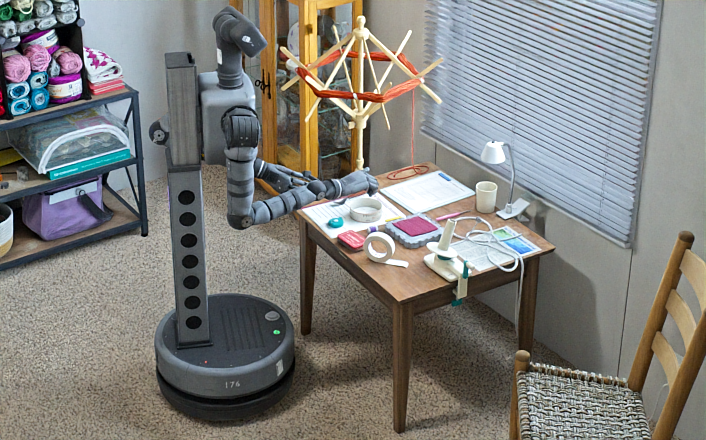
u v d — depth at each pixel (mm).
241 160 3235
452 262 3450
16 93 4189
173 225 3465
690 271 2951
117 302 4246
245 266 4458
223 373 3526
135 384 3814
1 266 4341
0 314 4181
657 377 3566
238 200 3294
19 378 3848
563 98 3566
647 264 3490
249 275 4407
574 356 3869
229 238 4655
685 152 3266
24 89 4201
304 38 4219
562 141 3627
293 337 3706
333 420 3636
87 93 4358
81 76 4362
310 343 4013
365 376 3838
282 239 4645
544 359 3903
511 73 3746
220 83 3368
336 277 4384
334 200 3870
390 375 3847
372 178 3586
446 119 4085
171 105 3324
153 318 4155
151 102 4981
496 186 3772
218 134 3320
